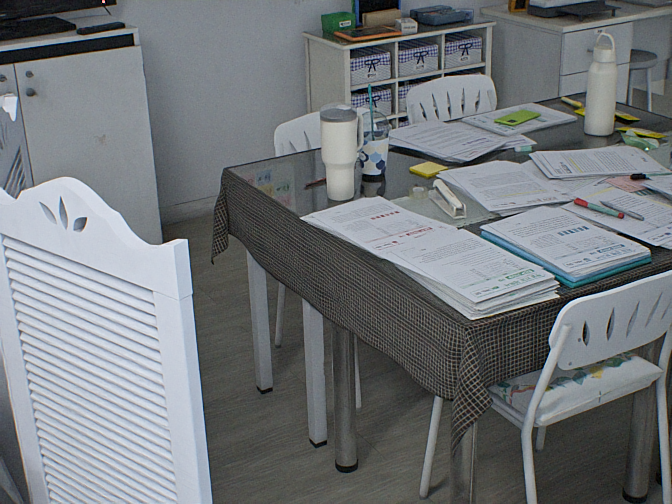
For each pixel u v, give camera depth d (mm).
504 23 4760
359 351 3340
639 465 2535
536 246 2224
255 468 2768
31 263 1359
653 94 5375
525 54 4682
